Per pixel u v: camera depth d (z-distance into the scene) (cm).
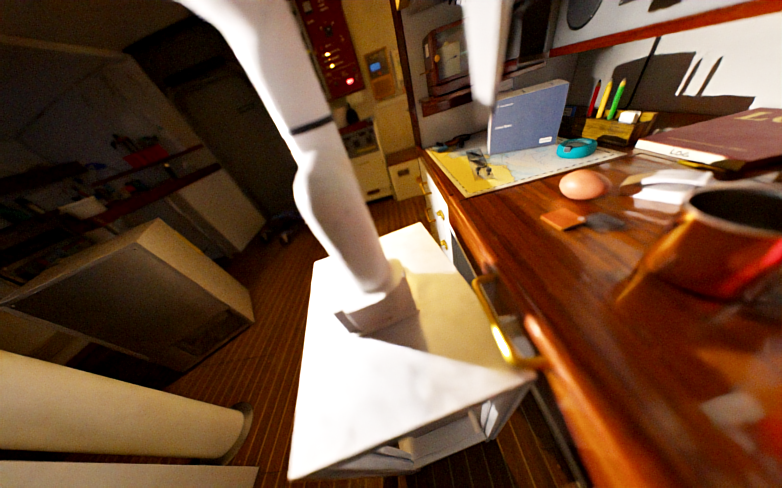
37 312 84.2
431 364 28.2
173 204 192.6
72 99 199.9
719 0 33.2
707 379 18.4
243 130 233.3
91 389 58.1
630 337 22.2
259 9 16.6
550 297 27.8
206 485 65.3
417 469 64.2
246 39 20.3
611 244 31.5
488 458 68.0
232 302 136.7
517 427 71.7
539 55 71.6
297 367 111.8
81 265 88.0
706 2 34.5
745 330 20.1
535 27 76.3
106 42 162.1
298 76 24.7
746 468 14.6
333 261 53.4
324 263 53.8
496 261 32.0
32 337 150.6
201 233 213.5
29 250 162.0
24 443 49.4
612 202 38.3
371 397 27.1
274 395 103.5
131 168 244.6
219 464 86.5
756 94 45.5
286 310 148.4
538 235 37.0
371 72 189.6
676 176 33.3
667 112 60.0
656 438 16.7
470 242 42.0
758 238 18.0
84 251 108.8
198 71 188.3
